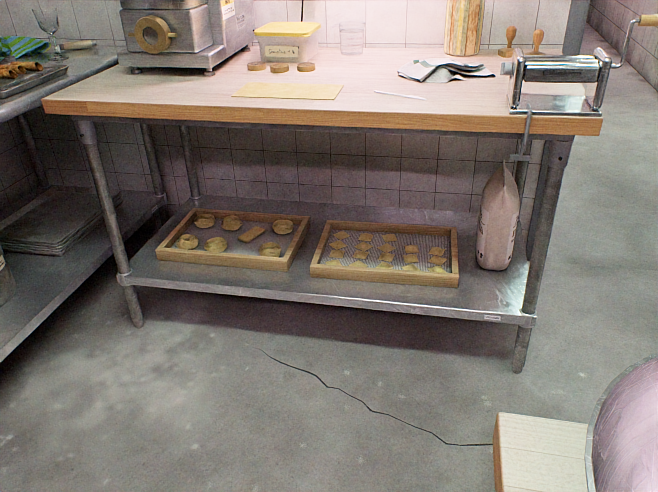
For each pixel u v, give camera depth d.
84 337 2.072
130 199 2.498
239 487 1.510
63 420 1.733
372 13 2.038
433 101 1.481
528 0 1.915
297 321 2.111
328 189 2.449
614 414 0.434
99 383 1.865
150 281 1.955
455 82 1.632
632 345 1.943
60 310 2.220
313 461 1.573
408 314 2.127
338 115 1.450
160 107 1.546
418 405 1.737
